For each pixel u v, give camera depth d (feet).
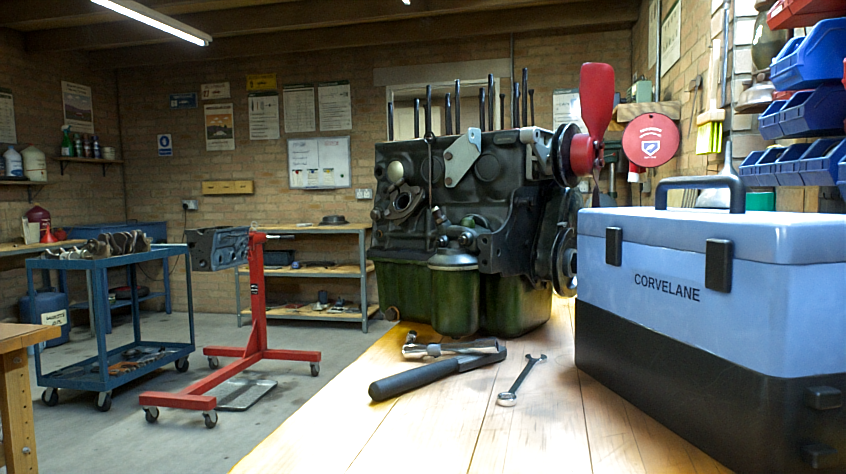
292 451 1.712
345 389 2.242
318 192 15.479
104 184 16.279
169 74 16.249
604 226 2.167
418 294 3.245
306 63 15.182
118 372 9.495
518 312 2.875
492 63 13.965
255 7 12.204
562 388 2.203
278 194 15.790
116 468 7.267
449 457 1.654
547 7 12.574
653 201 10.327
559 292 2.841
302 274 14.254
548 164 2.834
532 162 2.801
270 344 13.108
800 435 1.390
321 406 2.069
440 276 2.698
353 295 15.538
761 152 3.814
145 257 9.842
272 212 15.889
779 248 1.358
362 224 14.730
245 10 12.269
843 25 2.715
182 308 16.964
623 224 2.031
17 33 13.613
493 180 2.888
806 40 2.759
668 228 1.771
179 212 16.650
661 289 1.820
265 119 15.622
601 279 2.206
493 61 13.954
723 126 4.955
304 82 15.253
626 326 2.021
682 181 1.941
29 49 13.790
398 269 3.312
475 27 13.008
